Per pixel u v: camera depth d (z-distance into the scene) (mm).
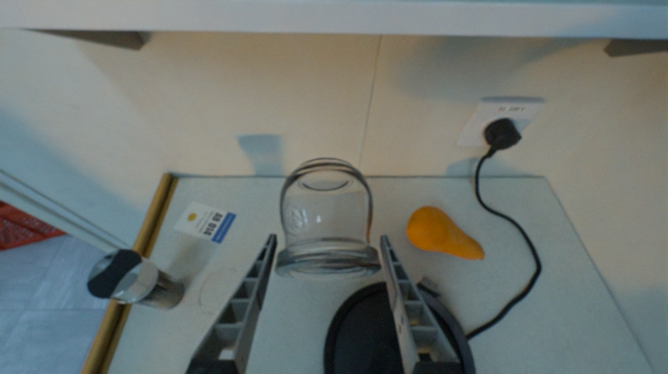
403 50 293
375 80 324
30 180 485
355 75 318
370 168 472
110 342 336
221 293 372
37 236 1141
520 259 409
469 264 403
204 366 110
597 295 382
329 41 283
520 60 305
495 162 464
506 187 483
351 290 378
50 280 1077
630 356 342
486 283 388
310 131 394
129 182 496
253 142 411
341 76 318
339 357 320
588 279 395
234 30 150
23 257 1125
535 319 363
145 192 526
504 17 147
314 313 360
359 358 320
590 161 414
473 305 371
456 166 472
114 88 327
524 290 380
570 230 438
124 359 327
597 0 146
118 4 138
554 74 321
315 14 144
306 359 331
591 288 388
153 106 351
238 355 117
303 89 333
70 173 470
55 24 146
